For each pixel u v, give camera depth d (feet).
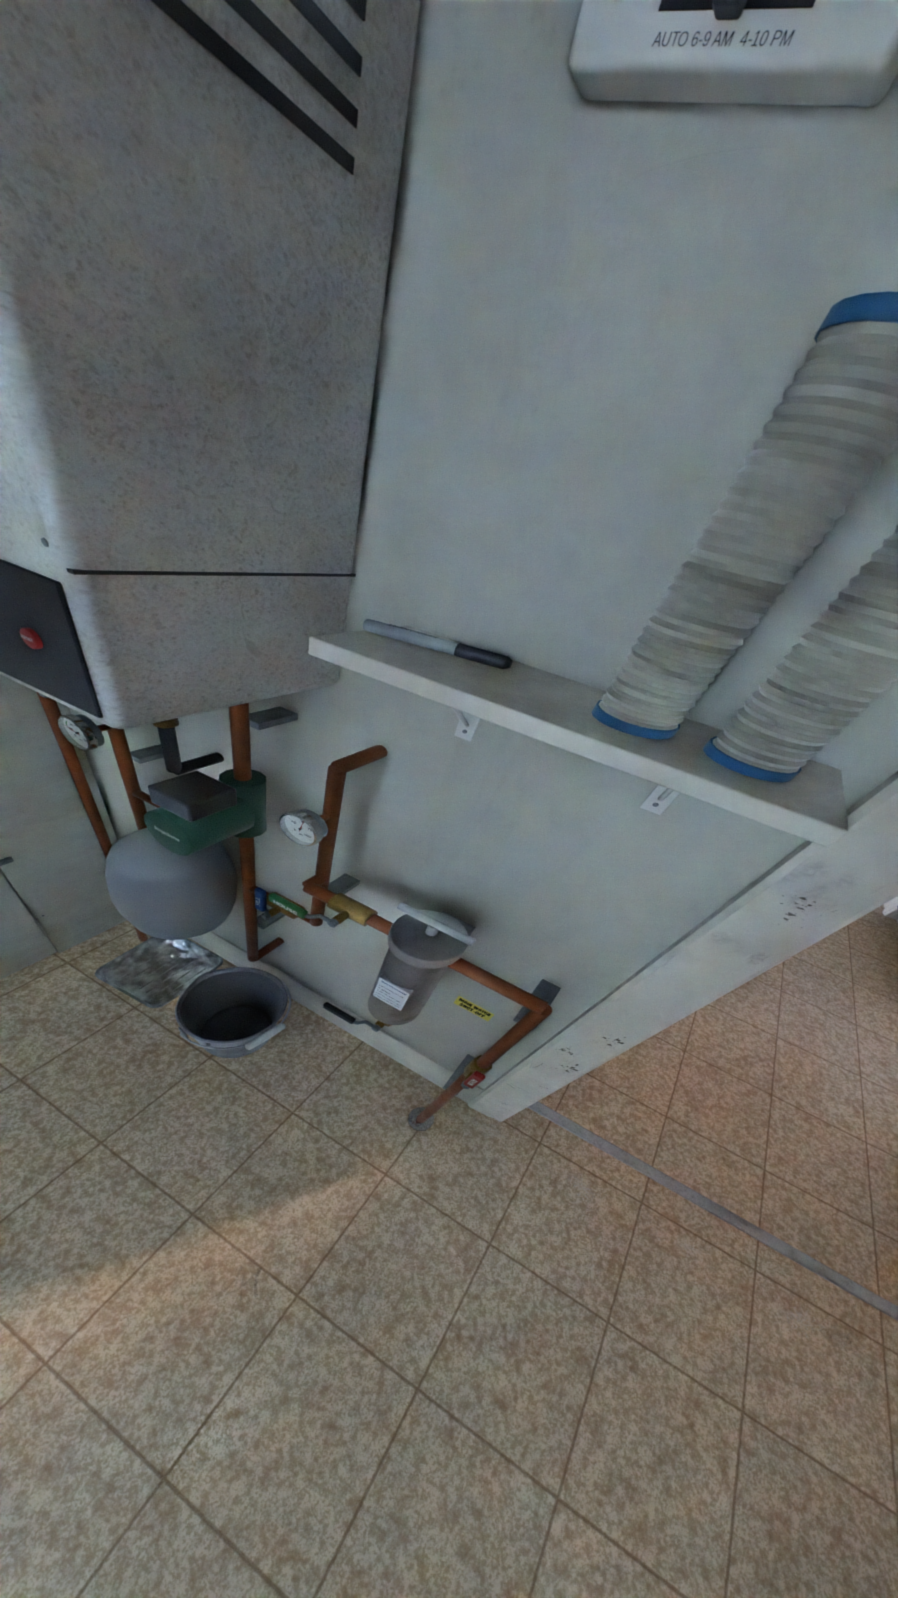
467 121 0.945
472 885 2.319
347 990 3.762
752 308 0.923
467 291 1.090
